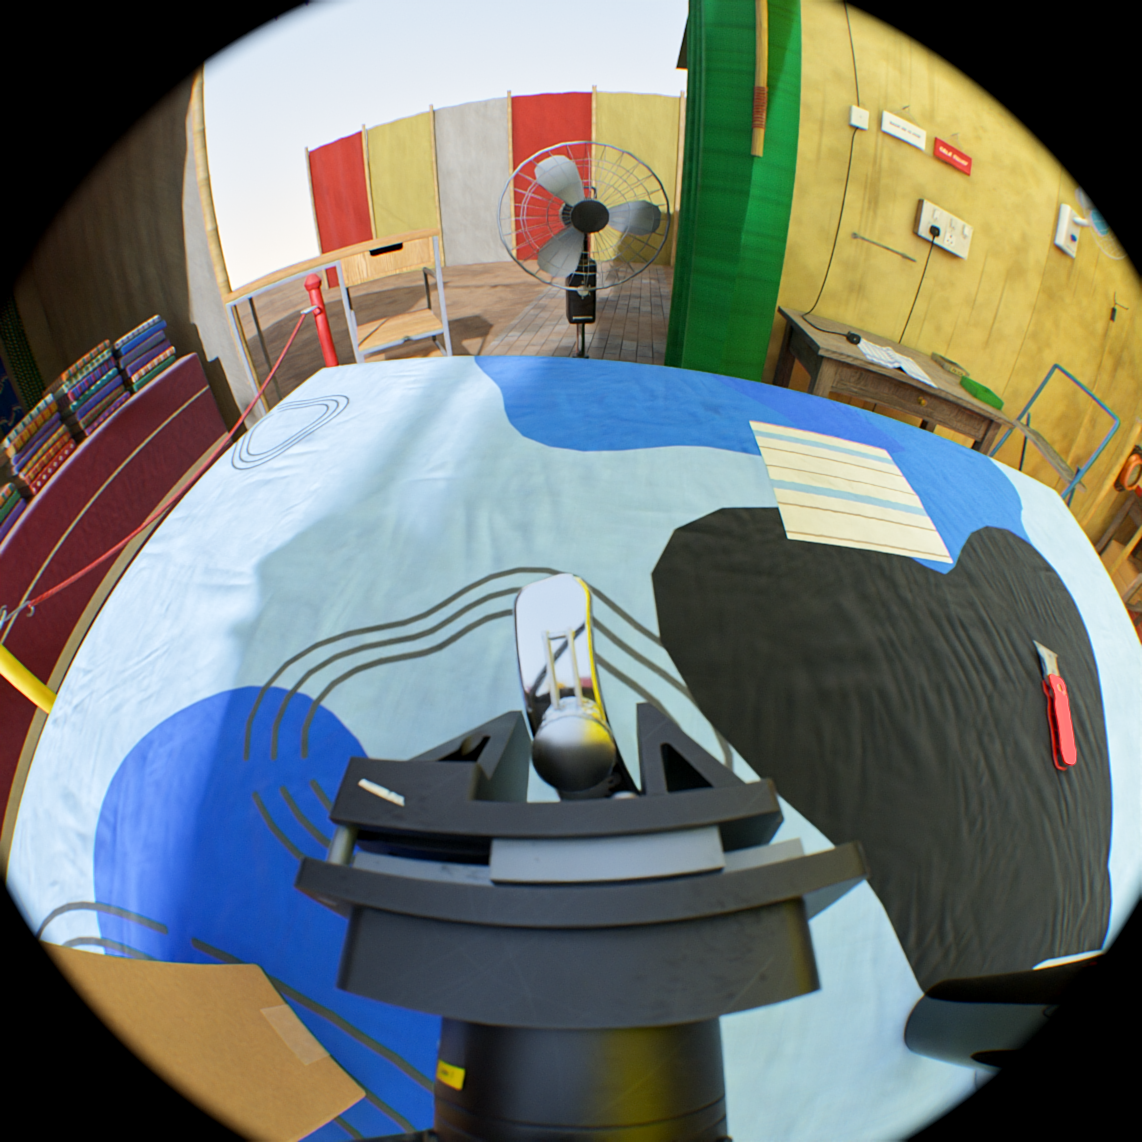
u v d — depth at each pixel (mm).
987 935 152
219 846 223
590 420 589
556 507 467
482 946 52
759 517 462
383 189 4701
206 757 271
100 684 295
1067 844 170
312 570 412
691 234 761
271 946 181
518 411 609
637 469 513
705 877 57
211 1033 71
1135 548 1088
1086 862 143
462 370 724
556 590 125
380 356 2156
